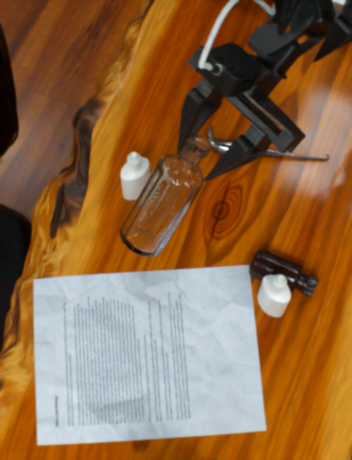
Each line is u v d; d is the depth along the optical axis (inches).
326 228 43.91
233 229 43.85
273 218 44.10
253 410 40.27
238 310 42.19
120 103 46.63
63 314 42.03
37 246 44.52
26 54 83.38
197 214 44.15
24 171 78.44
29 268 44.39
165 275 42.85
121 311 42.12
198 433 39.82
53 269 43.07
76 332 41.69
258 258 41.62
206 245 43.50
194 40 48.26
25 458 39.32
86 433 39.80
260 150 36.79
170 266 43.06
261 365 41.16
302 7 33.65
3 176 78.24
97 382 40.75
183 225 43.91
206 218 44.07
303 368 41.11
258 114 36.24
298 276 41.33
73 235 43.66
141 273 42.88
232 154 35.77
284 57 34.61
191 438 39.78
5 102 47.57
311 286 41.41
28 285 43.33
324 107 46.66
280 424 40.06
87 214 44.10
